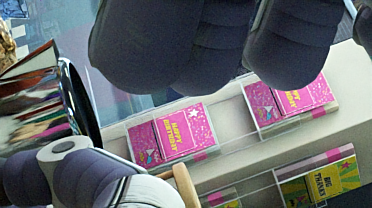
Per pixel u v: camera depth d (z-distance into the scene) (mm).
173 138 1706
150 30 128
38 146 559
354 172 1742
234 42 148
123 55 130
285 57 156
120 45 129
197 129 1711
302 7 154
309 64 157
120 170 203
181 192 805
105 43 131
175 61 132
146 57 130
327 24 157
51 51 579
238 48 150
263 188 1676
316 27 156
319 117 1719
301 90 1733
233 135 1724
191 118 1731
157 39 129
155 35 128
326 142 1702
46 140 559
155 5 127
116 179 200
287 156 1693
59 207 222
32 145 558
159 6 127
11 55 718
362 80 1762
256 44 159
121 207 177
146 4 126
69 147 222
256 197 1748
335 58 1811
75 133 562
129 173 202
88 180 205
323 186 1741
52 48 579
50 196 222
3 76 580
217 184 1684
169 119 1738
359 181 1767
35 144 559
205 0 144
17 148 557
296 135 1700
